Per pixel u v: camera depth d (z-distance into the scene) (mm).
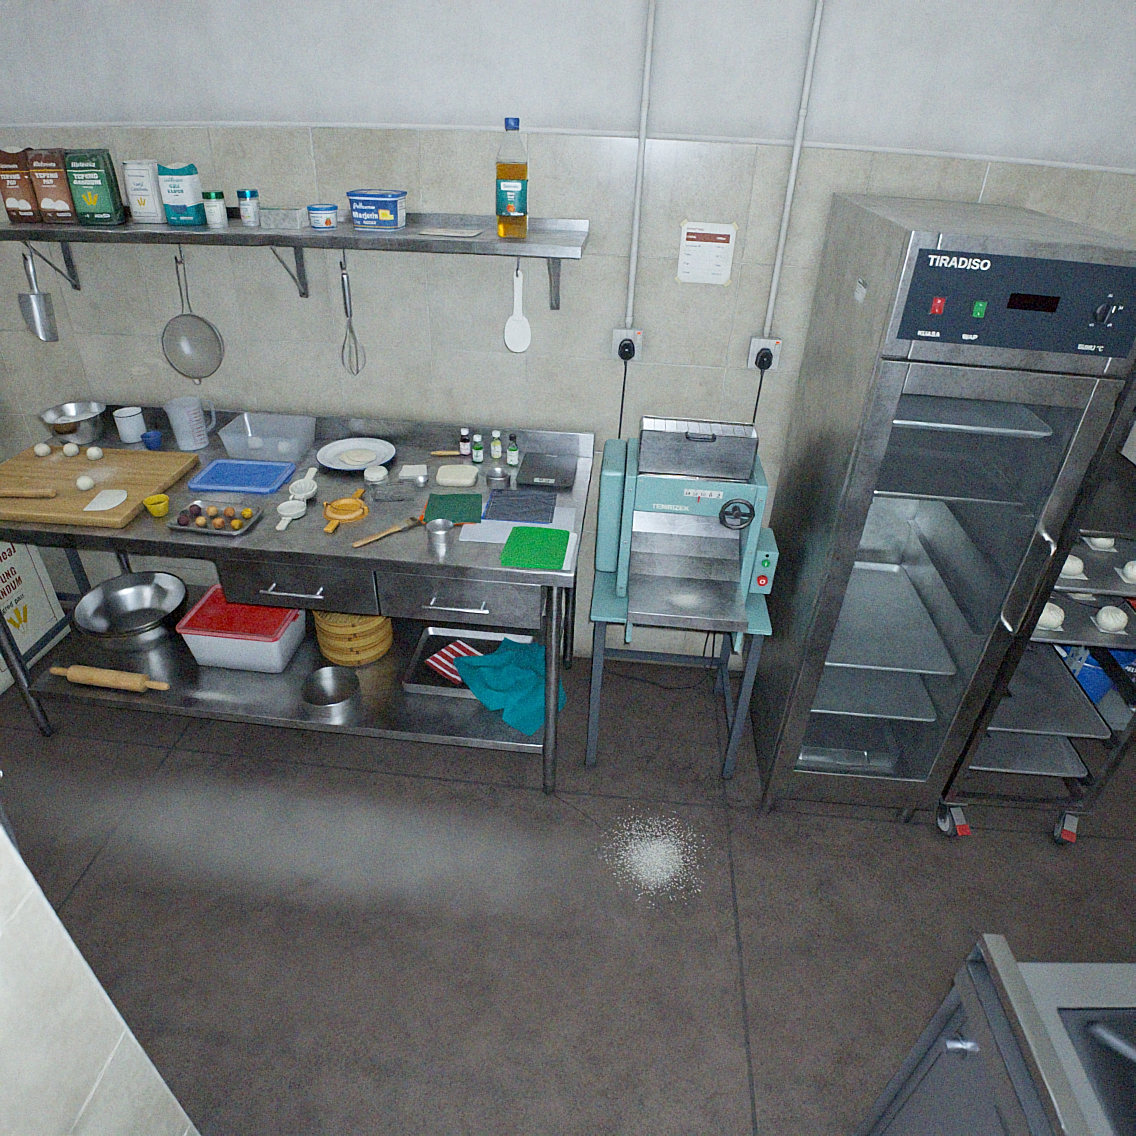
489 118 1906
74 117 1987
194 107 1950
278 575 1886
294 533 1907
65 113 1983
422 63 1851
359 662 2416
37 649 2545
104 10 1838
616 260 2063
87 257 2195
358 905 1944
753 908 1975
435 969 1806
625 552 2038
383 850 2091
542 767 2376
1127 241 1389
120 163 2039
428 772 2341
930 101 1783
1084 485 1593
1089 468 1579
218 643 2317
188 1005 1699
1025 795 2325
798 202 1936
